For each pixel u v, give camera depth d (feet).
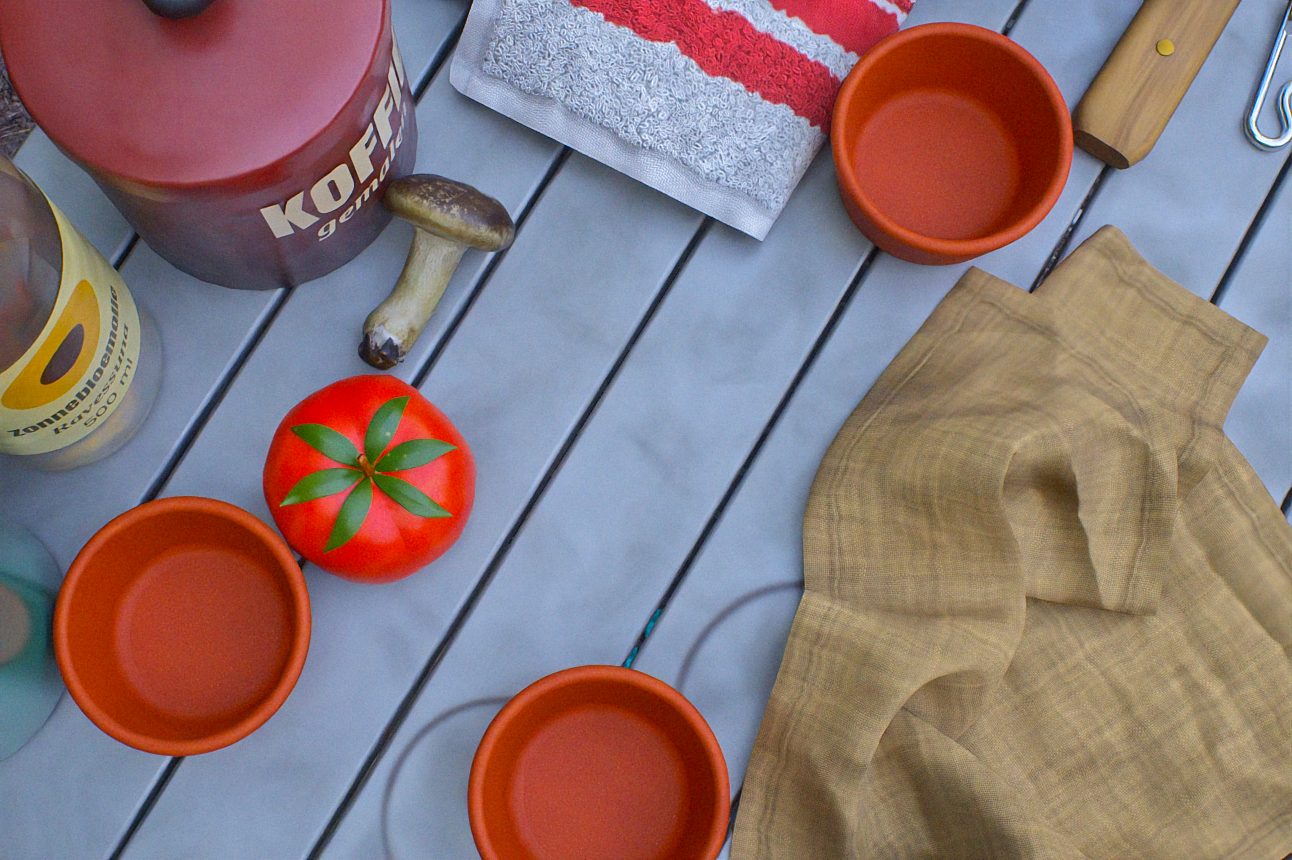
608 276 1.861
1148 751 1.778
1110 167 1.903
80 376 1.586
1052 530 1.785
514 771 1.744
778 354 1.851
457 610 1.795
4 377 1.464
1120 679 1.792
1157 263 1.880
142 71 1.517
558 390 1.838
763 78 1.814
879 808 1.733
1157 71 1.856
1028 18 1.927
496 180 1.878
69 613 1.668
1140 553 1.768
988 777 1.668
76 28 1.523
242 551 1.774
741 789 1.770
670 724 1.715
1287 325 1.871
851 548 1.775
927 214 1.865
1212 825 1.763
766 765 1.725
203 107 1.513
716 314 1.857
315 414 1.690
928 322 1.855
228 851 1.744
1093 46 1.923
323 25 1.529
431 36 1.905
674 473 1.825
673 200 1.878
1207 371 1.854
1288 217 1.893
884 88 1.855
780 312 1.859
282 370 1.835
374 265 1.858
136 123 1.509
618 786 1.748
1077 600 1.773
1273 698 1.789
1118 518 1.775
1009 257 1.877
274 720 1.769
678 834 1.736
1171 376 1.848
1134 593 1.758
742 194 1.821
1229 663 1.795
